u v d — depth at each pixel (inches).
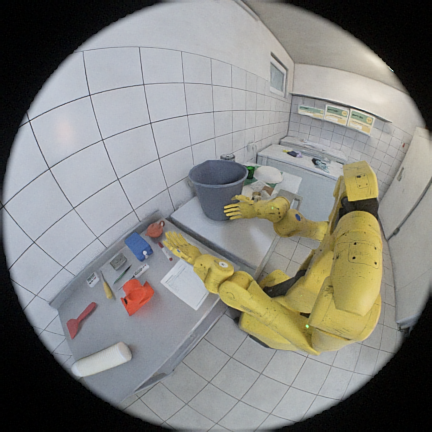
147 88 17.46
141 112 19.28
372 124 52.47
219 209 28.21
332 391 15.43
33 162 7.89
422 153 27.93
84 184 16.35
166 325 16.19
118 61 10.65
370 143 66.25
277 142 91.90
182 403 18.60
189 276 22.45
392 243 51.36
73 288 17.02
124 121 17.69
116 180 21.31
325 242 13.25
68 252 16.16
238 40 24.20
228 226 30.89
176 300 19.29
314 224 20.23
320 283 14.61
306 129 95.12
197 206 36.32
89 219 18.88
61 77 5.68
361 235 6.65
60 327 13.45
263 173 44.39
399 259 40.49
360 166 8.27
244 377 26.34
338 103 64.98
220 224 31.40
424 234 26.15
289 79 68.23
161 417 13.00
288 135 108.04
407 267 32.25
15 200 6.51
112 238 24.24
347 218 8.71
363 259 5.48
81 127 12.33
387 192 69.94
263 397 20.11
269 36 31.60
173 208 36.95
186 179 36.76
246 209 23.72
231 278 15.71
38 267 10.75
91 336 12.17
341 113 63.33
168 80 19.44
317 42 28.54
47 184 10.82
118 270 22.48
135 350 12.55
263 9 15.81
